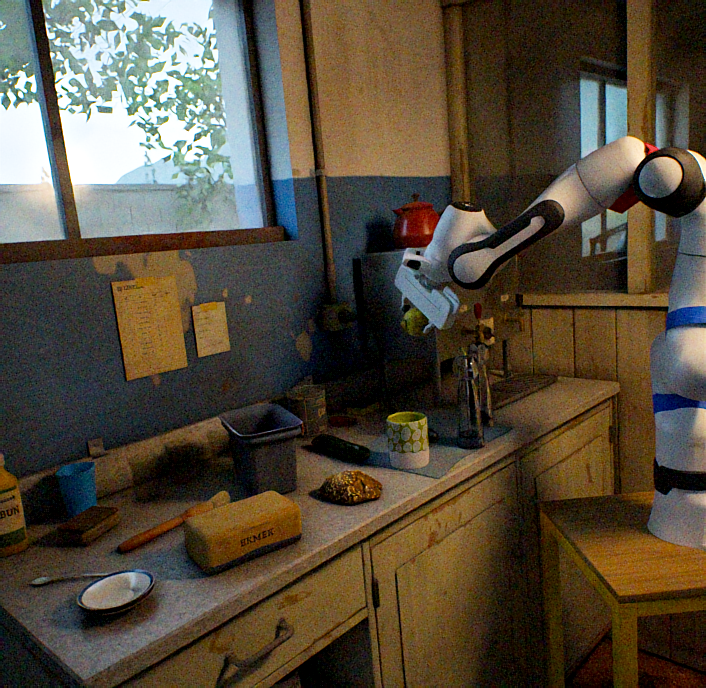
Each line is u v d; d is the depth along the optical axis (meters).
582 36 2.816
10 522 1.125
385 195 1.972
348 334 1.891
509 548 1.545
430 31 2.077
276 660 1.033
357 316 1.759
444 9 2.111
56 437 1.305
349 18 1.819
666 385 1.247
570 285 2.895
